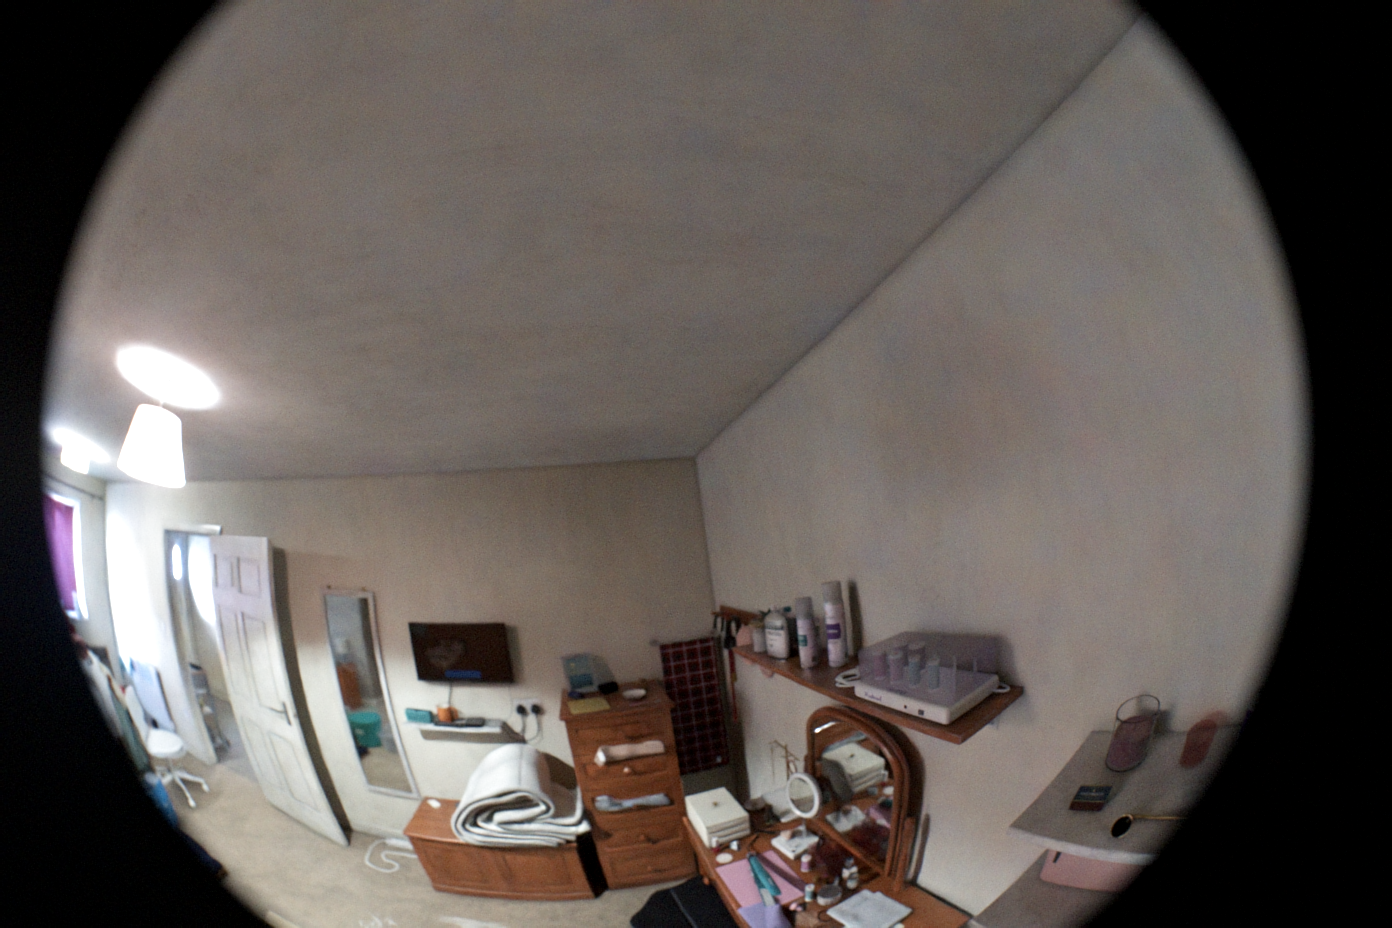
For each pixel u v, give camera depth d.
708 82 0.377
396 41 0.213
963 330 0.643
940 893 0.383
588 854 1.442
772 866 0.755
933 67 0.306
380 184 0.411
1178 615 0.190
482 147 0.417
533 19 0.253
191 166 0.153
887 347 0.867
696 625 2.114
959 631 0.647
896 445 0.864
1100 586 0.353
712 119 0.437
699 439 2.034
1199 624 0.144
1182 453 0.226
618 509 2.204
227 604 1.249
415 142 0.369
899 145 0.463
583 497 2.179
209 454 1.125
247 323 0.541
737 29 0.298
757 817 1.074
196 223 0.247
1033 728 0.403
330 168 0.340
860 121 0.428
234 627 1.221
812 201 0.603
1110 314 0.332
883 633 0.884
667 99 0.400
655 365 1.181
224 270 0.379
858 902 0.479
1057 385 0.453
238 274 0.411
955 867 0.399
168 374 0.505
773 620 1.165
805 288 0.869
